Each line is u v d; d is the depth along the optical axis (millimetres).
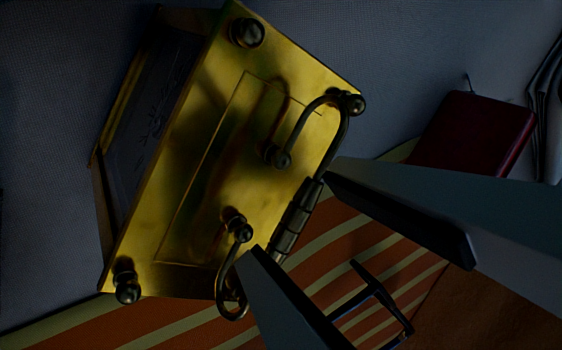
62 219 172
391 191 53
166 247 99
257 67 92
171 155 89
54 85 147
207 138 93
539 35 353
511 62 340
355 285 345
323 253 295
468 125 271
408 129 290
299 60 98
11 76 136
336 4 205
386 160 287
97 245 188
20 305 177
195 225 101
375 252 339
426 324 444
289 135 106
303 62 99
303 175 117
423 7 243
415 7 239
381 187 55
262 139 101
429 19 251
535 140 444
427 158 286
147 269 99
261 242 119
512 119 247
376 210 58
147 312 221
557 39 383
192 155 92
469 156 261
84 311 196
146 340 231
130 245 93
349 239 306
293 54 96
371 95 251
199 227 102
